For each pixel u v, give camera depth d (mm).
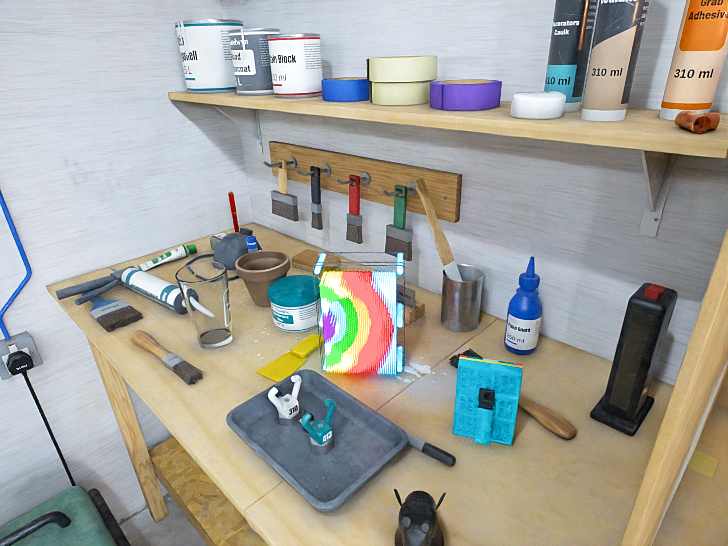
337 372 793
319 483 587
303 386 751
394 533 528
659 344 615
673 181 645
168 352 836
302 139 1190
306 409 708
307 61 912
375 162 1011
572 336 837
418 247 1031
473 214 898
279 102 885
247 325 938
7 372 1098
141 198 1239
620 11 503
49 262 1128
